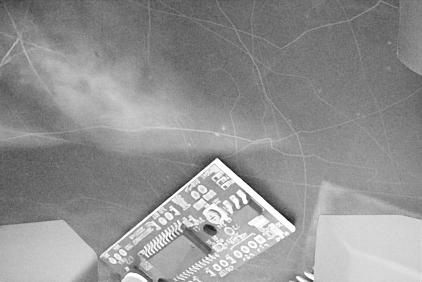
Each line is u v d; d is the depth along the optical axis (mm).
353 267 81
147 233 162
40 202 174
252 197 144
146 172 154
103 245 173
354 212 139
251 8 124
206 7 127
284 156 138
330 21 120
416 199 132
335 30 120
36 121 158
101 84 145
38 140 162
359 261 80
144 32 135
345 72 124
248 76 131
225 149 143
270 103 133
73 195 167
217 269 160
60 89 150
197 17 129
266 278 159
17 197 176
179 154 148
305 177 139
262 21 124
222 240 154
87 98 149
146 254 164
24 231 92
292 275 155
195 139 144
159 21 132
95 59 142
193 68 135
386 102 124
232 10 125
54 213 174
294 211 145
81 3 136
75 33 141
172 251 158
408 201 133
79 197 167
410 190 132
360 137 130
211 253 158
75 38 141
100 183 161
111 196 162
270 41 126
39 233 91
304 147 135
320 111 130
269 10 123
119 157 155
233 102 136
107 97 147
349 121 129
